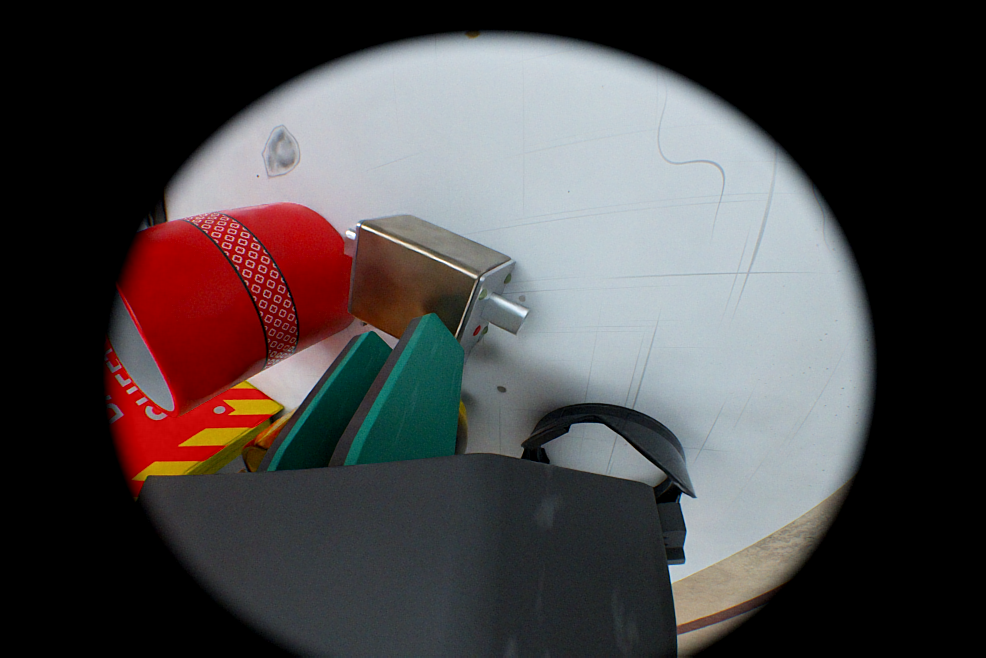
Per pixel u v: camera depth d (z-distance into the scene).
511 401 0.165
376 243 0.109
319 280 0.136
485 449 0.195
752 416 0.120
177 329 0.090
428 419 0.080
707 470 0.142
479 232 0.123
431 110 0.104
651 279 0.109
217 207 0.172
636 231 0.102
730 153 0.080
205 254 0.099
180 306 0.091
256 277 0.112
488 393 0.168
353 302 0.129
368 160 0.123
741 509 0.146
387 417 0.067
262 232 0.119
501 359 0.153
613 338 0.126
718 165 0.083
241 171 0.150
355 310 0.131
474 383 0.168
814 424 0.111
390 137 0.114
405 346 0.085
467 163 0.110
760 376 0.111
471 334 0.128
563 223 0.110
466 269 0.103
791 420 0.114
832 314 0.090
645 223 0.100
